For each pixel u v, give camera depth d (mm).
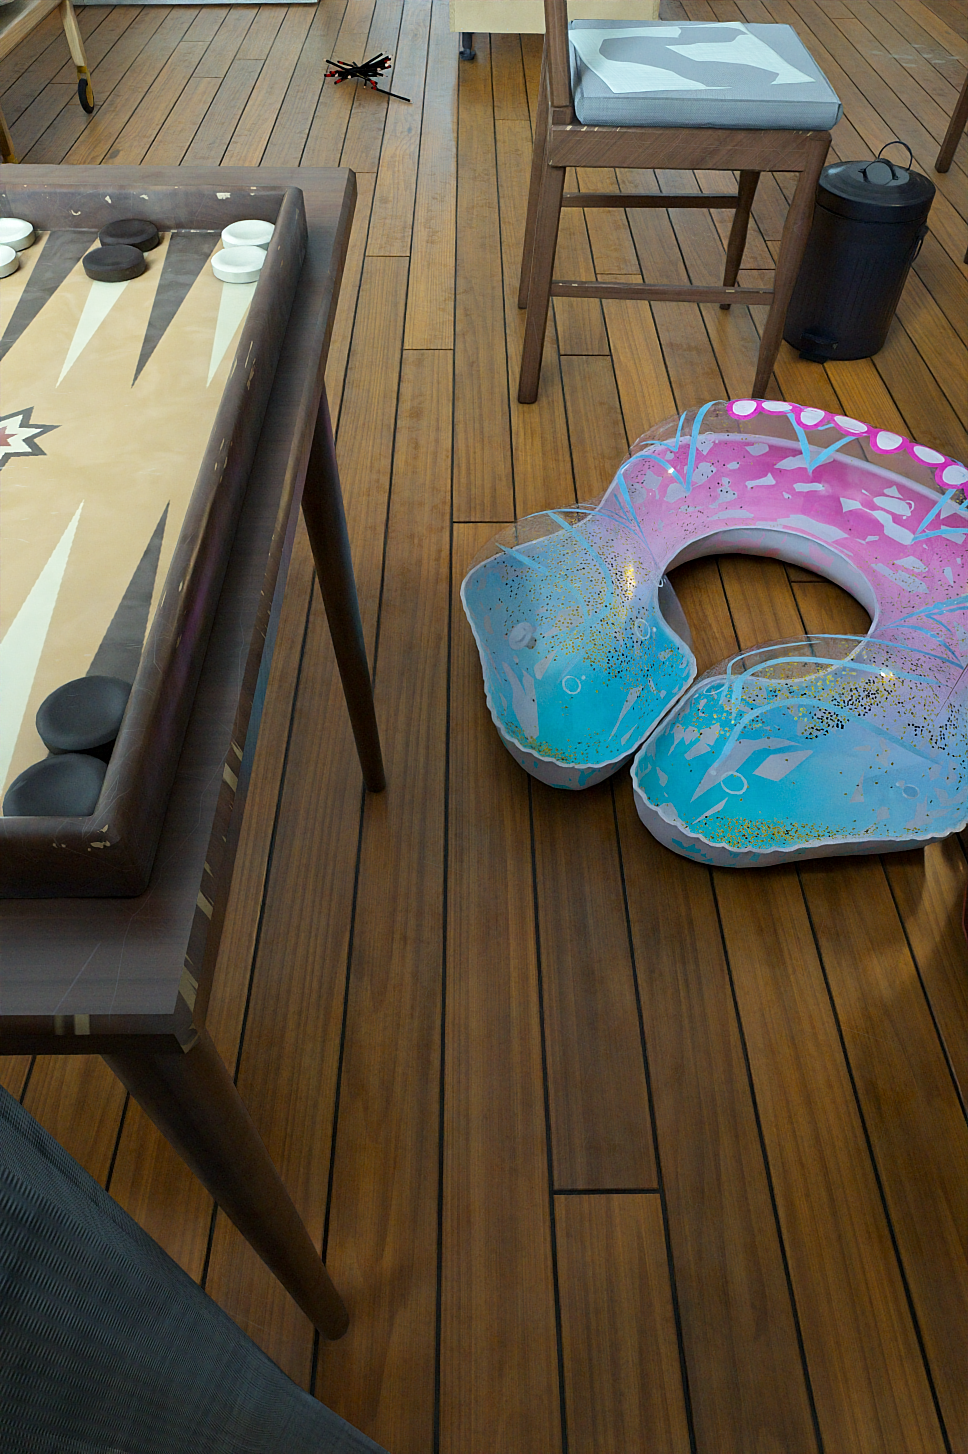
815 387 1744
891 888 1065
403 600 1355
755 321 1902
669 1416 748
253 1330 781
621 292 1539
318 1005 963
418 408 1679
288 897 1043
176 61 2914
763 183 2360
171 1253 817
